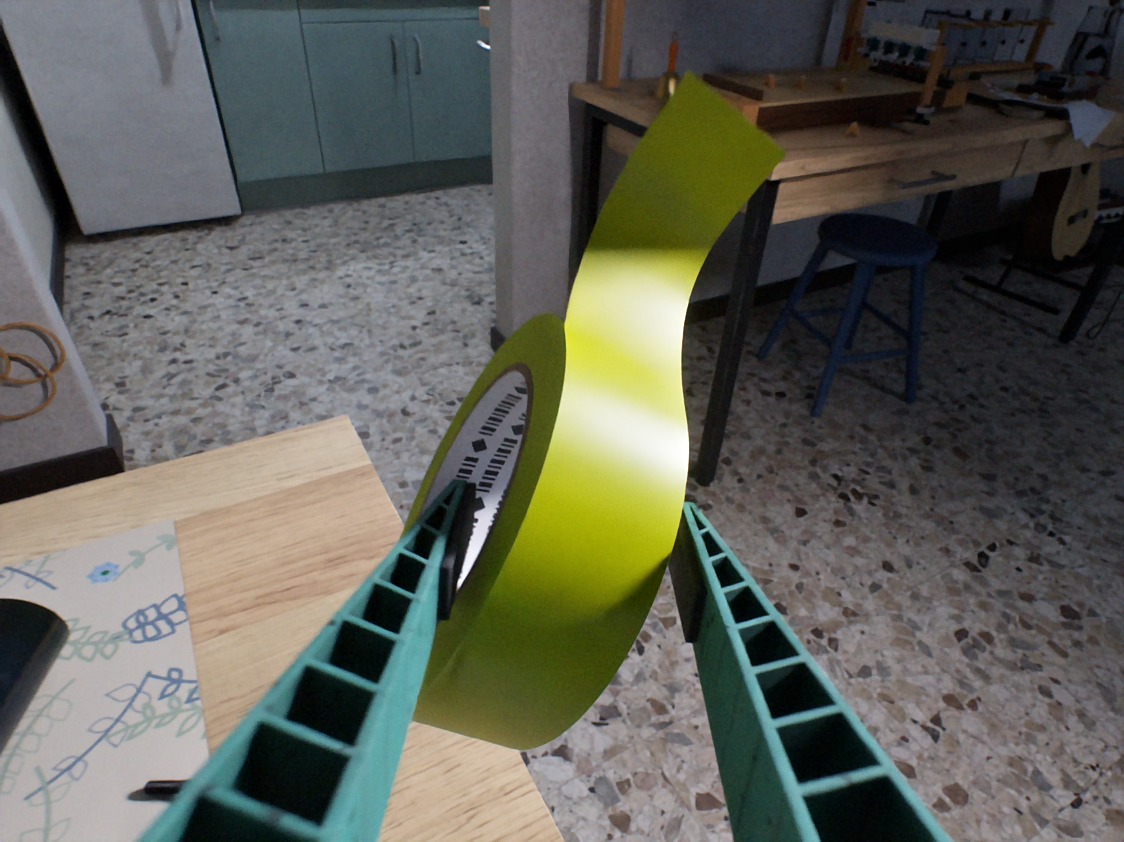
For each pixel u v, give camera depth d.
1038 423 1.899
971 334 2.303
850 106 1.375
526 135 1.646
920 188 1.434
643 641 1.271
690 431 1.798
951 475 1.700
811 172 1.203
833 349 1.798
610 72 1.556
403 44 2.773
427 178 3.181
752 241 1.268
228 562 0.438
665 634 1.286
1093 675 1.256
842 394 1.972
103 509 0.470
